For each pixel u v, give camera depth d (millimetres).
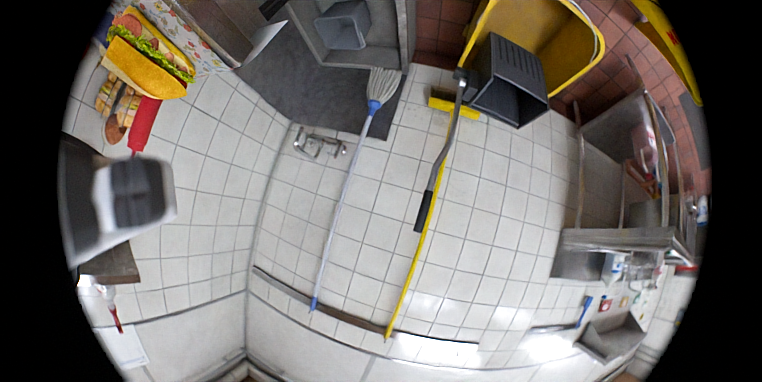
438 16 724
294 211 940
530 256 751
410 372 703
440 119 932
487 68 507
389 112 963
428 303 782
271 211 957
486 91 647
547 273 713
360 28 747
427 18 760
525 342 640
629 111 321
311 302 783
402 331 767
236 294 793
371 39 982
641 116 263
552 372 500
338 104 1010
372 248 862
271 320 842
